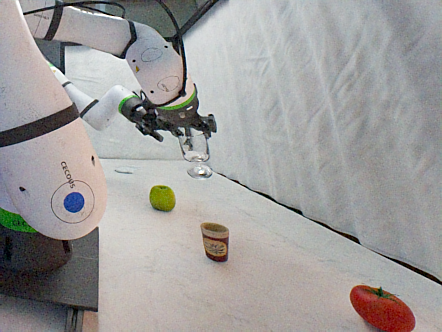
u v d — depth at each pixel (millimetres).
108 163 1285
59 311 285
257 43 751
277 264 357
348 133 431
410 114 323
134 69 494
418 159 309
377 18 372
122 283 340
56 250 364
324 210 484
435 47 296
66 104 285
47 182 239
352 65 432
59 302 278
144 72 456
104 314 279
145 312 280
